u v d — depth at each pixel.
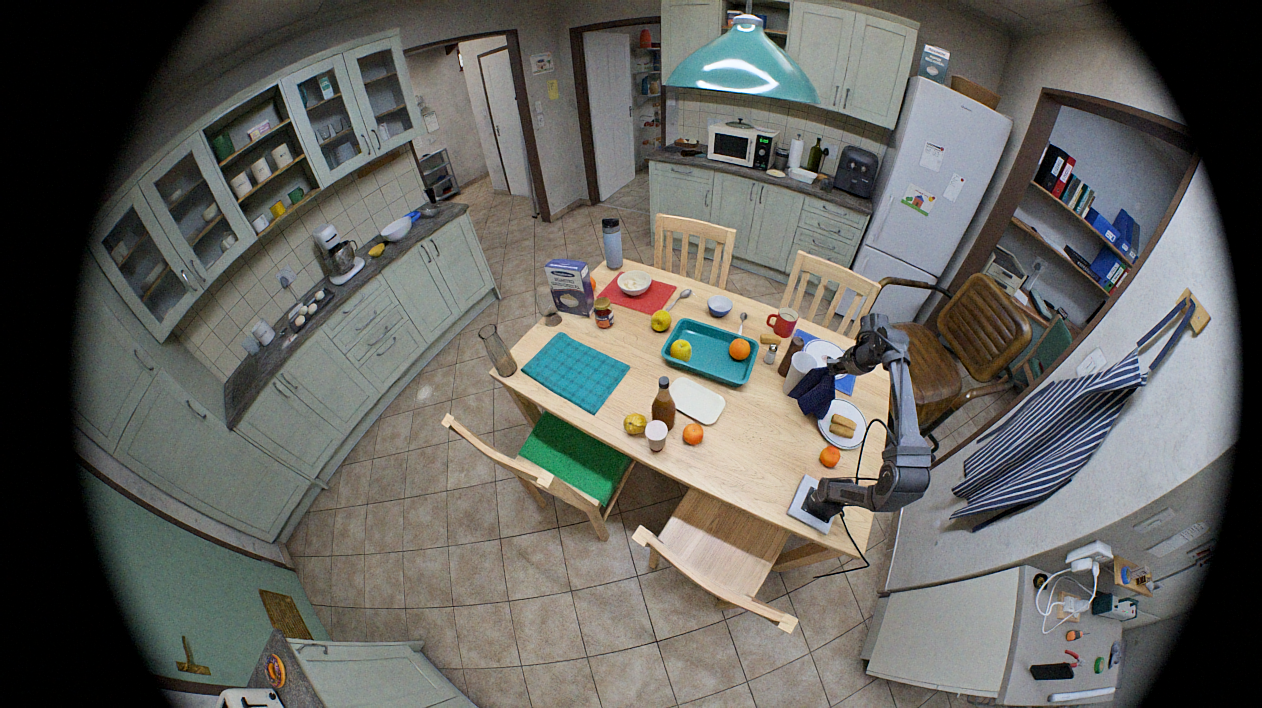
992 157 0.970
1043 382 0.660
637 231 3.185
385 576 1.243
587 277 1.192
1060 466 0.463
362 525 1.399
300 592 1.008
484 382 2.050
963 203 1.264
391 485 1.577
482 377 2.076
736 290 2.575
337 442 1.538
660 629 1.208
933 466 1.258
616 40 2.486
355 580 1.190
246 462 0.919
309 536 1.282
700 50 0.402
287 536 1.225
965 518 0.870
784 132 2.086
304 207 1.166
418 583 1.253
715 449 0.957
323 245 1.194
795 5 1.122
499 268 2.873
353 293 1.398
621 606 1.274
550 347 1.183
